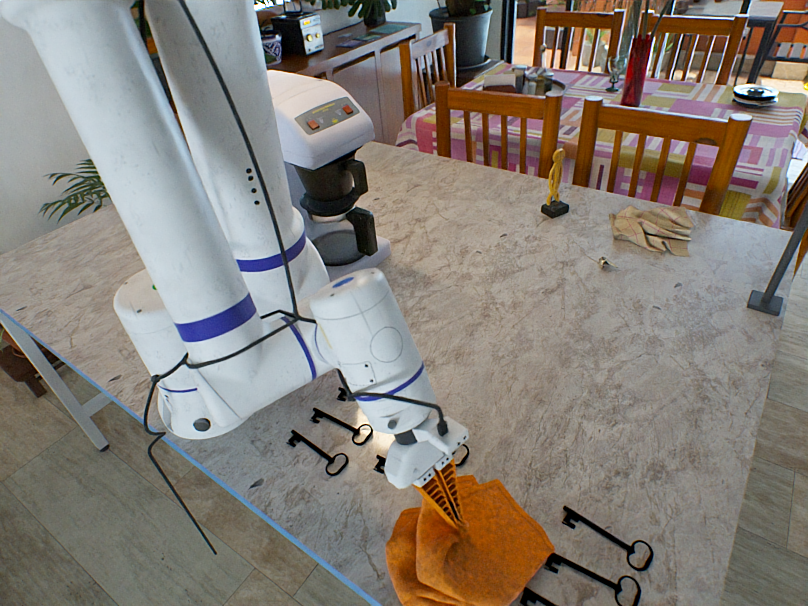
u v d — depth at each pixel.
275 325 0.686
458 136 2.256
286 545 1.623
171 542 1.658
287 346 0.667
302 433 0.929
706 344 1.029
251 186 0.745
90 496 1.811
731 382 0.950
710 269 1.218
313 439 0.916
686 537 0.737
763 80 4.694
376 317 0.590
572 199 1.528
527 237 1.383
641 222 1.326
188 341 0.619
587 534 0.750
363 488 0.834
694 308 1.115
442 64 2.748
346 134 1.085
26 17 0.481
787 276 1.177
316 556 0.762
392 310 0.608
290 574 1.552
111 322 1.222
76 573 1.601
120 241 1.524
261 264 0.826
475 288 1.225
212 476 0.890
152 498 1.787
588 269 1.252
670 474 0.815
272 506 0.821
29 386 2.157
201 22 0.588
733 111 2.170
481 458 0.862
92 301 1.295
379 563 0.739
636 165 1.709
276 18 2.938
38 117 2.247
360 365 0.601
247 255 0.811
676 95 2.370
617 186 1.968
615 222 1.375
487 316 1.143
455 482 0.711
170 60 0.624
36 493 1.836
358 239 1.235
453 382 0.998
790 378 1.999
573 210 1.477
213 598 1.514
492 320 1.131
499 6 4.334
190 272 0.580
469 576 0.678
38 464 1.934
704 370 0.977
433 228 1.454
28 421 2.105
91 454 1.953
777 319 1.070
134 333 0.802
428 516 0.739
